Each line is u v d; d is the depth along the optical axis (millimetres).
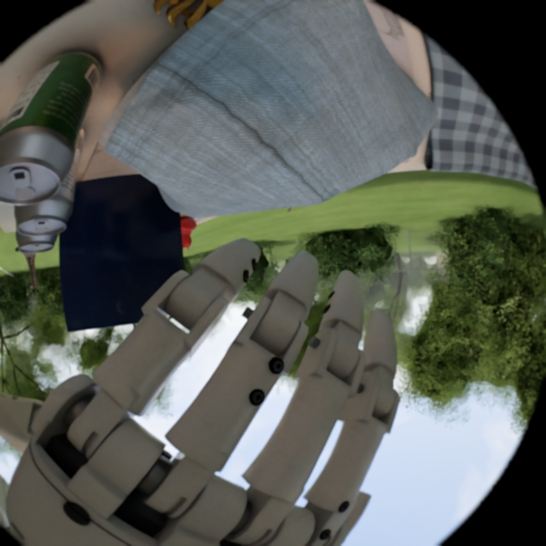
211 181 120
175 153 93
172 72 52
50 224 131
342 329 51
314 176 117
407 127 75
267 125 82
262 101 70
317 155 101
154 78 52
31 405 181
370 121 78
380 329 57
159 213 288
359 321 53
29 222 109
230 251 57
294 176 117
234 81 60
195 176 113
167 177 110
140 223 278
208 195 140
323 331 53
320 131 85
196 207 169
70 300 242
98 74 60
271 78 58
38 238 157
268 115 77
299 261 63
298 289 53
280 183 125
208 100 68
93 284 256
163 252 294
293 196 142
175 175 109
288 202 154
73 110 57
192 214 197
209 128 82
